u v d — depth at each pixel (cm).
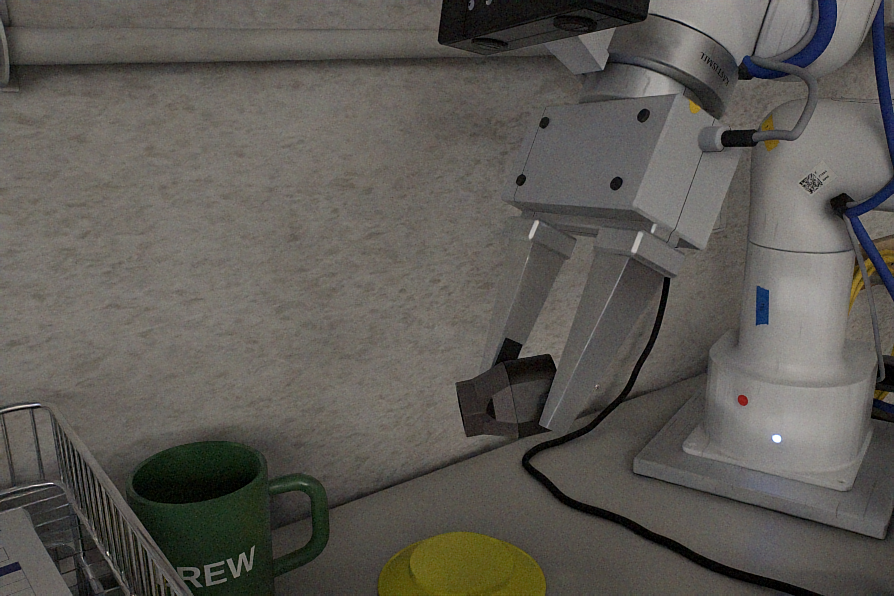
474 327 71.2
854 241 59.6
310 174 58.7
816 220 61.3
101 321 52.3
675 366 89.7
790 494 62.1
